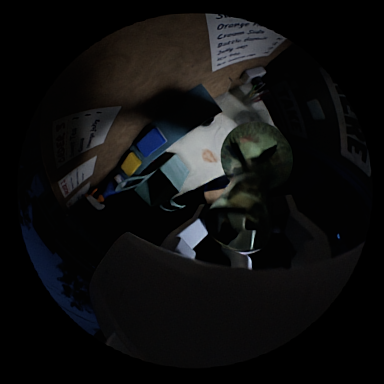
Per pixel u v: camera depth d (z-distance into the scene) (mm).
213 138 548
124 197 1874
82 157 128
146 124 270
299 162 1028
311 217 1641
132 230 1742
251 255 2851
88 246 3406
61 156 65
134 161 340
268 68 227
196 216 72
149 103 169
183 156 643
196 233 70
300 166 997
